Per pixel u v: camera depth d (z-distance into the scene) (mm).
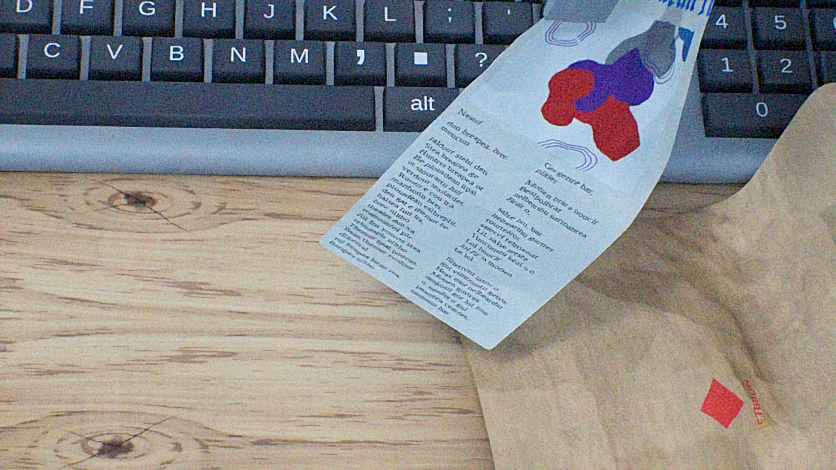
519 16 780
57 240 738
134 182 754
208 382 711
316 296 733
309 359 719
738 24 785
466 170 599
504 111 575
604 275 719
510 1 790
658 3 558
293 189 757
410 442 704
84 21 765
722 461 703
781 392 721
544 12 537
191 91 753
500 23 777
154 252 738
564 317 705
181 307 727
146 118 747
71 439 696
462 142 590
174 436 699
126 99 749
